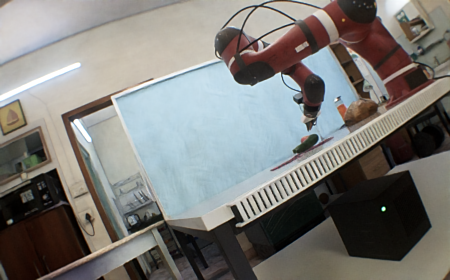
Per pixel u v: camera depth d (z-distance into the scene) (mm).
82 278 1398
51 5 2274
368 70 3818
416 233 940
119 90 2829
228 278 2477
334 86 2327
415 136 2701
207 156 1898
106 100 2769
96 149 5337
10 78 2550
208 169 1876
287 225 2239
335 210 1155
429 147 2581
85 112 2744
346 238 1154
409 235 928
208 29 3282
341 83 2374
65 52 2775
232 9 3452
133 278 2433
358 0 718
